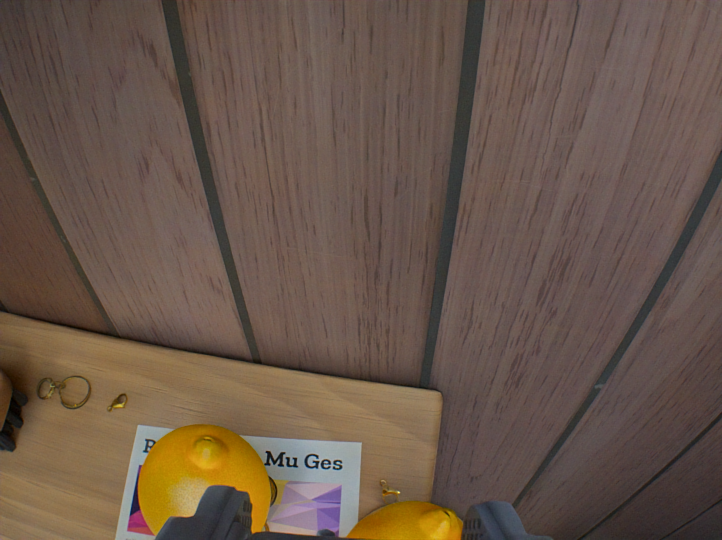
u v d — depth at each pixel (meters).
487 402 0.340
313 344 0.320
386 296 0.276
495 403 0.340
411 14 0.168
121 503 0.282
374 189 0.226
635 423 0.337
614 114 0.181
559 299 0.258
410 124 0.200
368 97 0.194
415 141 0.205
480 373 0.316
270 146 0.218
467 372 0.317
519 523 0.127
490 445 0.387
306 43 0.181
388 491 0.288
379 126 0.203
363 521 0.234
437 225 0.236
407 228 0.239
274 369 0.338
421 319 0.286
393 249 0.251
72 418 0.313
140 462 0.298
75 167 0.244
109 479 0.290
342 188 0.228
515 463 0.406
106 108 0.215
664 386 0.300
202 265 0.283
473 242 0.240
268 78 0.194
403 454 0.304
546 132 0.192
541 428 0.357
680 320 0.255
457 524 0.220
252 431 0.312
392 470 0.298
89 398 0.322
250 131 0.213
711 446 0.351
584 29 0.160
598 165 0.198
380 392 0.328
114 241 0.281
